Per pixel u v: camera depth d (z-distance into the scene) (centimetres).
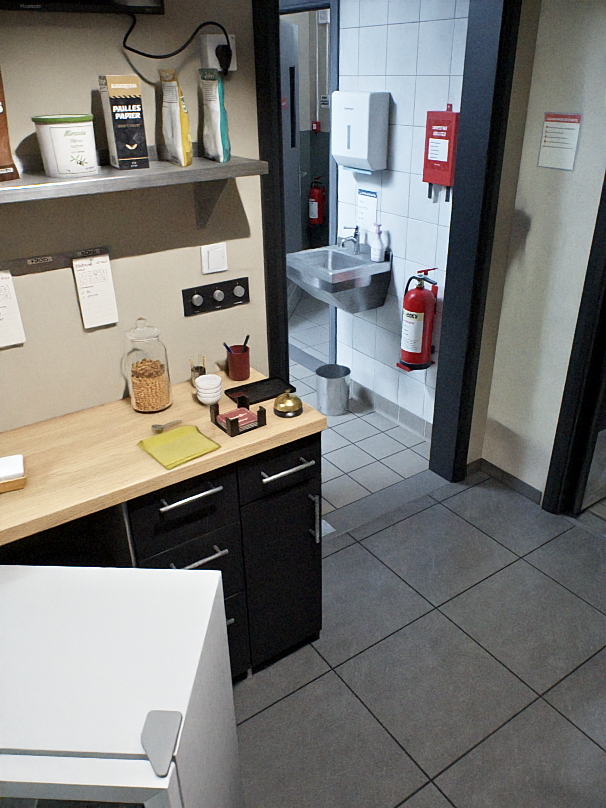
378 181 321.1
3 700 105.5
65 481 153.5
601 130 221.7
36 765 95.5
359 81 312.9
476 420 300.0
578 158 231.3
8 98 147.5
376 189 323.9
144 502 159.0
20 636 117.4
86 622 120.1
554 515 284.3
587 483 276.8
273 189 192.8
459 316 273.2
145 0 150.8
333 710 199.8
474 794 176.2
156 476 155.1
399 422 358.8
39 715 102.9
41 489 150.8
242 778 181.1
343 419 364.7
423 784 178.9
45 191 138.9
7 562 184.5
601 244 231.3
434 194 292.8
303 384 405.7
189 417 180.9
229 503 175.0
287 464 181.8
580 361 252.0
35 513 142.6
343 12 309.0
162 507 162.7
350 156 313.7
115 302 178.3
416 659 216.5
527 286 264.6
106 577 130.7
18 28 143.6
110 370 186.9
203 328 199.1
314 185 655.1
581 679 208.5
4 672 110.4
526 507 289.8
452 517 284.2
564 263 247.6
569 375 257.5
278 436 172.5
